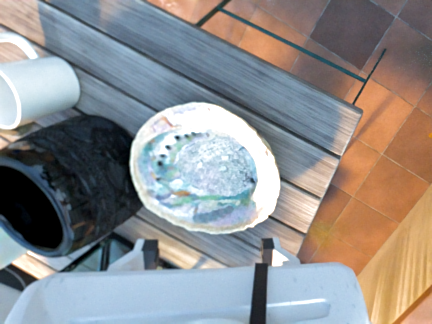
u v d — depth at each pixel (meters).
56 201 0.277
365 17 1.015
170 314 0.163
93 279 0.163
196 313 0.170
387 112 1.118
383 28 1.024
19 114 0.293
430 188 1.186
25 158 0.268
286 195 0.400
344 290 0.221
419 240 0.984
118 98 0.366
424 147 1.154
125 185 0.351
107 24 0.334
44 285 0.147
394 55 1.052
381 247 1.306
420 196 1.220
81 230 0.301
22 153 0.270
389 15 1.010
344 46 1.049
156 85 0.358
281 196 0.401
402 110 1.113
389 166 1.185
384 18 1.014
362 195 1.230
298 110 0.362
